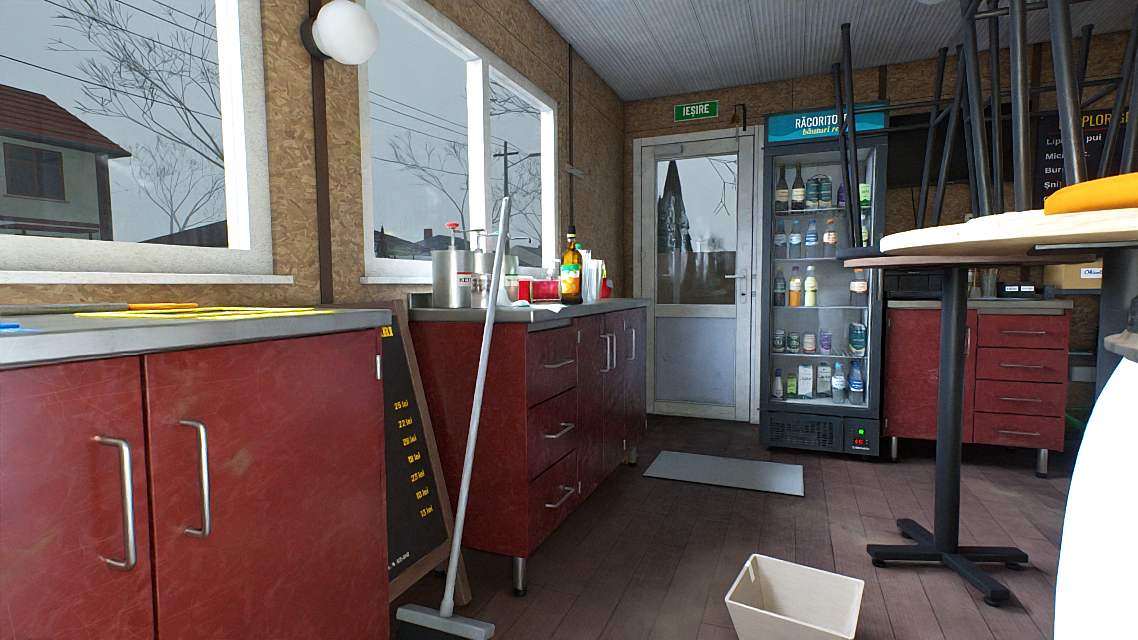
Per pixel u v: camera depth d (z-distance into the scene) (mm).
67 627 595
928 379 2886
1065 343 2667
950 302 1836
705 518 2309
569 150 3108
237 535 772
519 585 1736
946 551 1884
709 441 3434
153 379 667
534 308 1721
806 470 2894
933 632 1558
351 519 969
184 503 704
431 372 1759
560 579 1840
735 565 1925
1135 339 451
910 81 3386
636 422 2801
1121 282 832
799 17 2801
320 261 1489
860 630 1566
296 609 866
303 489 873
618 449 2519
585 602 1707
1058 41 801
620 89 3797
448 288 1757
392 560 1468
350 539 968
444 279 1757
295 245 1420
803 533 2168
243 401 775
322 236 1493
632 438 2736
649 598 1726
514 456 1664
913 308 2907
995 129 1671
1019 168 948
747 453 3187
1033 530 2193
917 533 2033
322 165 1489
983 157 1148
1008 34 3033
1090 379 3125
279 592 837
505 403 1664
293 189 1412
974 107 1158
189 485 709
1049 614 1644
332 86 1524
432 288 1957
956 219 3343
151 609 671
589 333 2134
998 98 1656
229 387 756
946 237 777
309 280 1463
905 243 861
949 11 2764
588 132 3384
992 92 1663
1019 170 949
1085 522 463
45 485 575
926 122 3305
